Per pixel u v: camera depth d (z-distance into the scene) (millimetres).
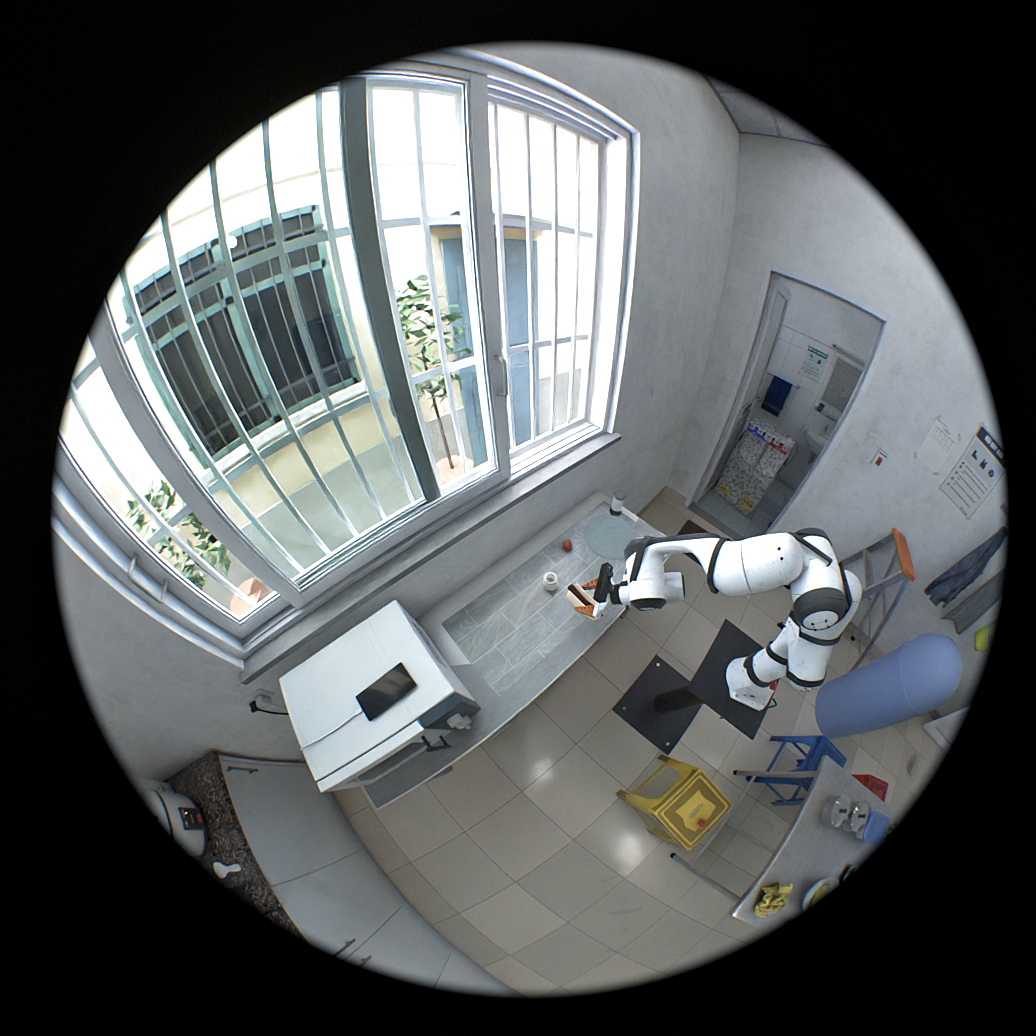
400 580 769
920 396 454
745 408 1764
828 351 1474
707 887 449
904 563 644
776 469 1976
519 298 1923
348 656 575
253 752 572
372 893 391
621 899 516
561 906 521
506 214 1078
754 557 395
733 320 1222
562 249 1838
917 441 563
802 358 1750
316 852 415
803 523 1481
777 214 561
